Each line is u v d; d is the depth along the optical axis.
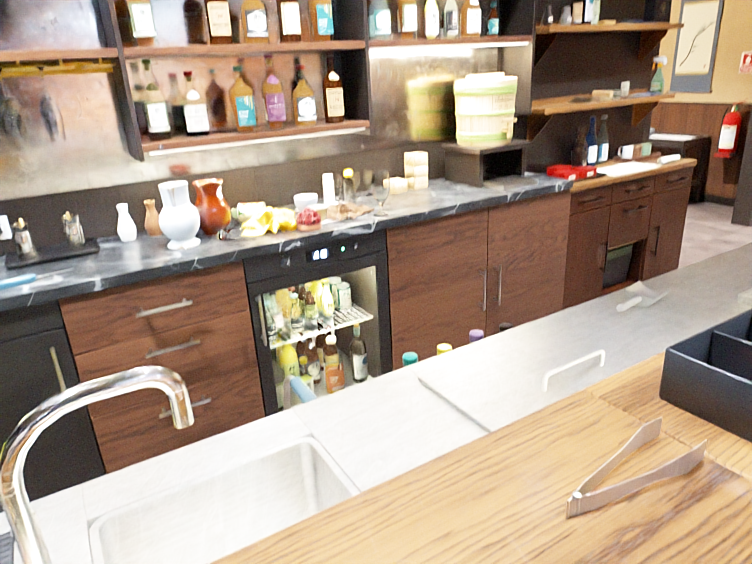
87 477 1.911
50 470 1.839
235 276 1.980
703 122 5.609
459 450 0.617
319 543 0.506
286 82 2.397
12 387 1.709
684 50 5.595
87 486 0.868
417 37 2.662
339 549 0.498
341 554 0.493
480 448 0.618
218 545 0.918
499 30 2.902
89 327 1.773
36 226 2.070
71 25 1.948
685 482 0.553
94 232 2.177
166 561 0.875
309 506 0.995
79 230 1.999
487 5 2.815
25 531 0.552
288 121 2.450
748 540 0.484
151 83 1.991
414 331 2.494
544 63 3.153
